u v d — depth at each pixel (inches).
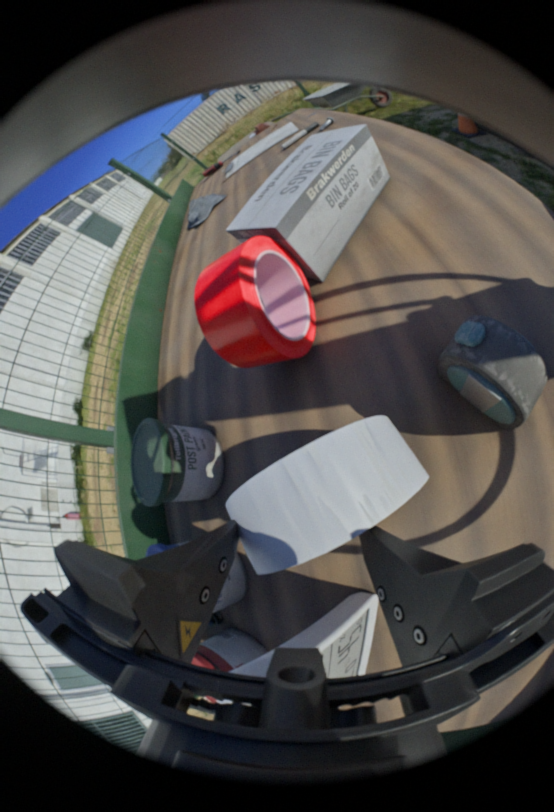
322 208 7.37
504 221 5.30
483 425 5.27
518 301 5.02
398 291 7.57
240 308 5.95
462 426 5.63
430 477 5.82
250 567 8.31
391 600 2.39
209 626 8.68
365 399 7.51
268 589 7.59
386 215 8.45
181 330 15.73
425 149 7.72
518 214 4.87
